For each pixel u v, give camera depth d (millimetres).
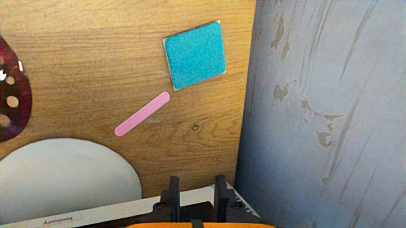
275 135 368
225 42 321
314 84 284
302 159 326
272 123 369
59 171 345
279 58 328
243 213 174
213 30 296
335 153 276
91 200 378
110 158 359
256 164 429
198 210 292
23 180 342
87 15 274
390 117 219
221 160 418
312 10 273
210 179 434
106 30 286
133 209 301
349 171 264
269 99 365
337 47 252
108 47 295
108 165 359
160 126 362
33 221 294
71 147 338
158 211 182
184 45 298
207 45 304
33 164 334
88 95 319
